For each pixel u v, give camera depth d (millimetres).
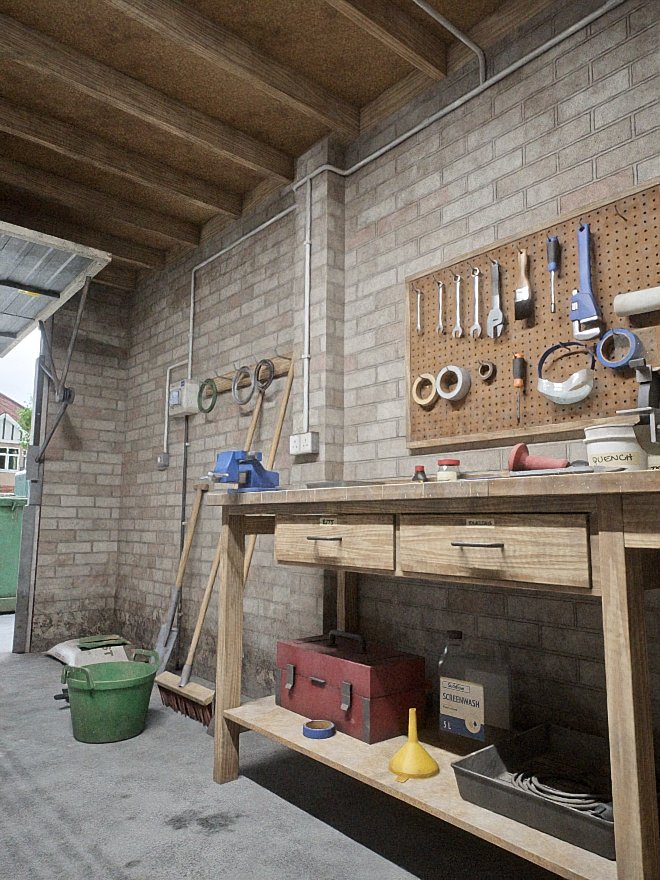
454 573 1309
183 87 2525
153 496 3856
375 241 2495
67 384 4101
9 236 2915
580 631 1710
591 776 1463
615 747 1034
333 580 2429
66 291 3501
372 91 2537
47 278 3400
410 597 2186
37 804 1792
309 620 2437
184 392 3472
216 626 3154
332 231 2600
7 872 1451
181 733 2383
